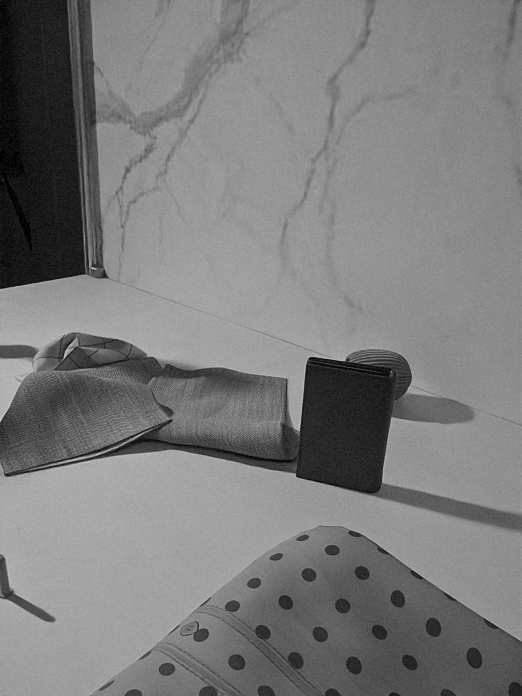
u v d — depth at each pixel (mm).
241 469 507
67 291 977
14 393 618
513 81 537
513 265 579
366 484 482
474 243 599
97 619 349
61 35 1603
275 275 793
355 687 277
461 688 287
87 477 484
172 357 734
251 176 777
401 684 284
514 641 297
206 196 844
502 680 286
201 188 847
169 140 867
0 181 2272
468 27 551
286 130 721
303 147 710
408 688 283
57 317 852
